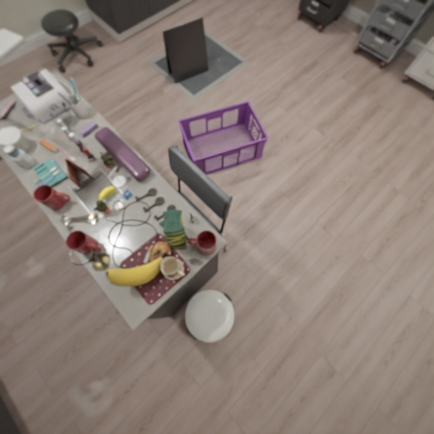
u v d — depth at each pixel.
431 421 1.451
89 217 1.077
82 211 1.104
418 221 1.903
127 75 2.462
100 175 1.212
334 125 2.241
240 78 2.452
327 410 1.465
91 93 2.373
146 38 2.662
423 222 1.900
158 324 1.632
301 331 1.618
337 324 1.634
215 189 1.036
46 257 1.792
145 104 2.325
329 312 1.662
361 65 2.521
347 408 1.469
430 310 1.670
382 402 1.482
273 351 1.575
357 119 2.267
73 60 2.533
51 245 1.825
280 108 2.313
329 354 1.570
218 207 1.103
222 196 1.025
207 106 2.319
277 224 1.891
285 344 1.590
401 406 1.476
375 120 2.263
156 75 2.464
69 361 1.553
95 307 1.669
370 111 2.302
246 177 2.040
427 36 2.426
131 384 1.509
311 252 1.812
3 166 2.071
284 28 2.728
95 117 1.299
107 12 2.403
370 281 1.737
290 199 1.969
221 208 1.088
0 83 2.409
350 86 2.416
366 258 1.796
